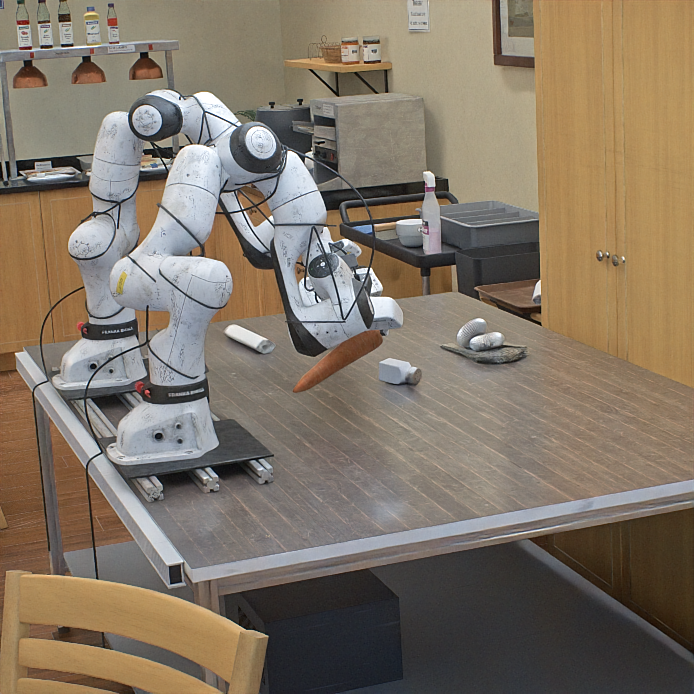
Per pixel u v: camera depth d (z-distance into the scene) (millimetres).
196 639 2100
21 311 7542
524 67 5596
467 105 6129
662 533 3897
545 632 3733
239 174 3178
